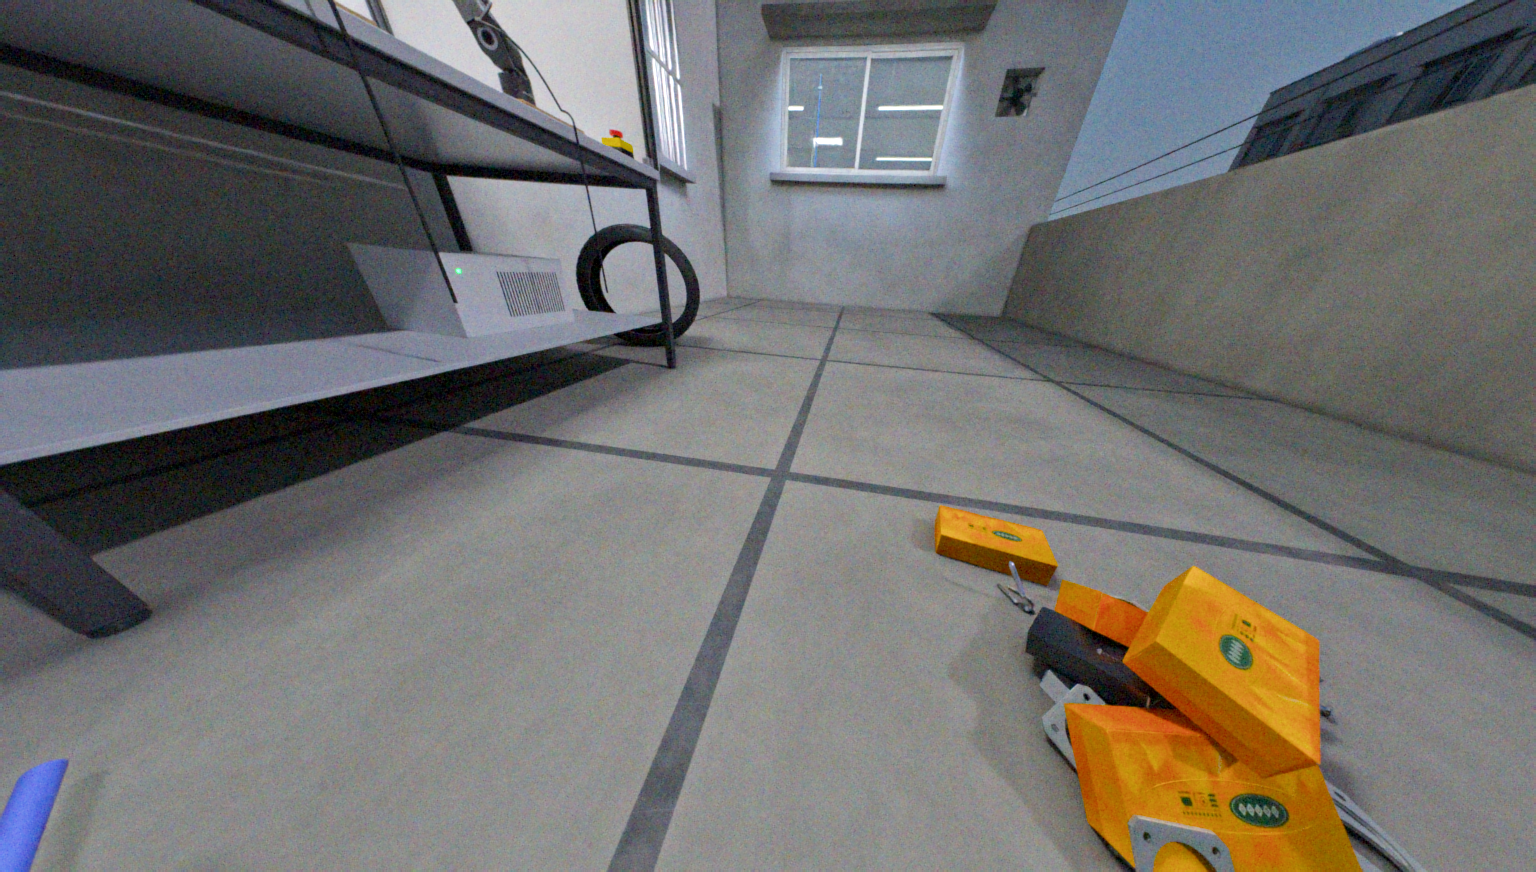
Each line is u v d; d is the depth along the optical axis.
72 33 0.683
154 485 0.687
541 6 1.154
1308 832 0.305
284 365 0.677
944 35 3.542
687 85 3.353
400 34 1.269
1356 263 1.459
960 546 0.599
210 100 0.953
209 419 0.496
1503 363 1.142
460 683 0.404
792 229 4.468
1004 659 0.460
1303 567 0.661
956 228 4.172
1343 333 1.459
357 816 0.316
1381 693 0.468
